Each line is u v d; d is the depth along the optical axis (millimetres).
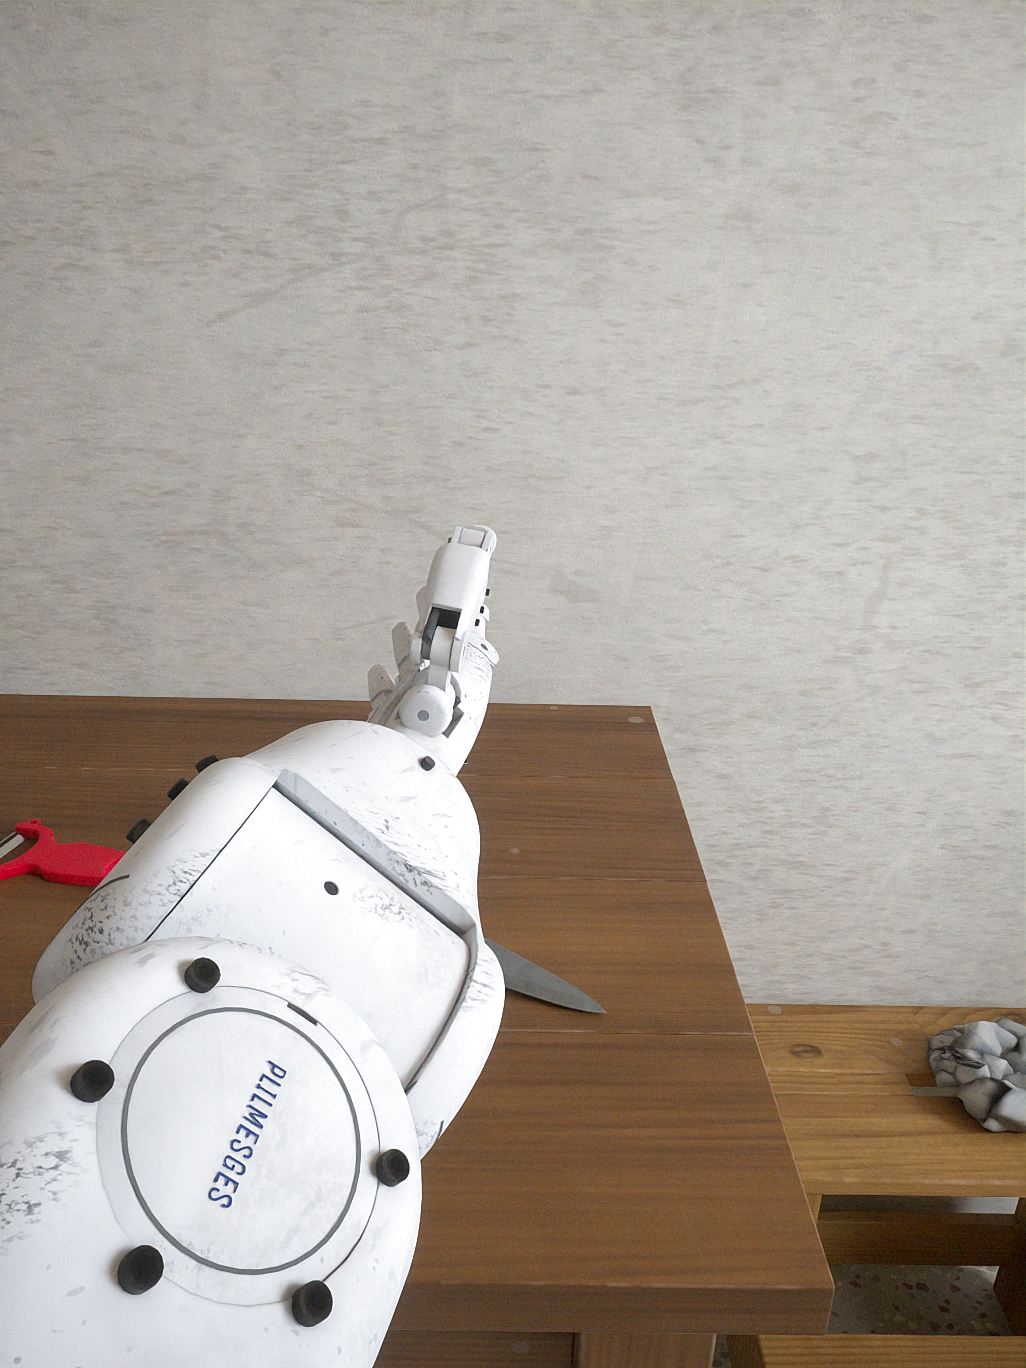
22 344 865
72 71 788
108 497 916
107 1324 146
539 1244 435
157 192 821
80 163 813
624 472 907
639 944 629
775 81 791
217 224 830
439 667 343
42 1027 169
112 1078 164
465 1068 236
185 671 981
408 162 812
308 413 887
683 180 817
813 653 974
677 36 779
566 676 983
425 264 841
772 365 872
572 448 899
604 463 904
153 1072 172
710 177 816
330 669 980
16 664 978
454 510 920
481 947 263
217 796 234
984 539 931
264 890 231
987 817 1043
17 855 708
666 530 927
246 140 806
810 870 1067
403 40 780
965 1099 935
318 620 961
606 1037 553
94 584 947
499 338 864
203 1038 182
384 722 351
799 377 876
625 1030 558
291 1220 171
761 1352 955
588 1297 422
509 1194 458
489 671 402
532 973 592
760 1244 438
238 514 922
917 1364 946
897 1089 981
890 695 990
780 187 819
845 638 968
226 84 791
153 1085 171
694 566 941
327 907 238
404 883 277
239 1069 183
